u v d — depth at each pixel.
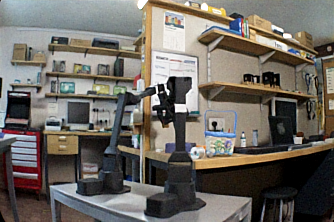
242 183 2.334
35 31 3.795
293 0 2.926
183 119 1.037
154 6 2.033
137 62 4.602
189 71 2.127
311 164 2.211
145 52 1.982
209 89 2.196
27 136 3.271
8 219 2.073
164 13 2.069
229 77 2.330
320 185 2.063
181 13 2.143
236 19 2.226
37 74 3.798
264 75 2.385
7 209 2.417
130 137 3.842
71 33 4.090
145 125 1.941
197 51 2.190
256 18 2.496
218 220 0.822
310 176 2.205
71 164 3.976
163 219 0.846
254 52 2.447
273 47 2.288
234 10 3.458
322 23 3.396
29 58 3.522
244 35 2.216
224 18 2.288
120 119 1.327
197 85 2.153
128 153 2.378
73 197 1.077
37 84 3.664
